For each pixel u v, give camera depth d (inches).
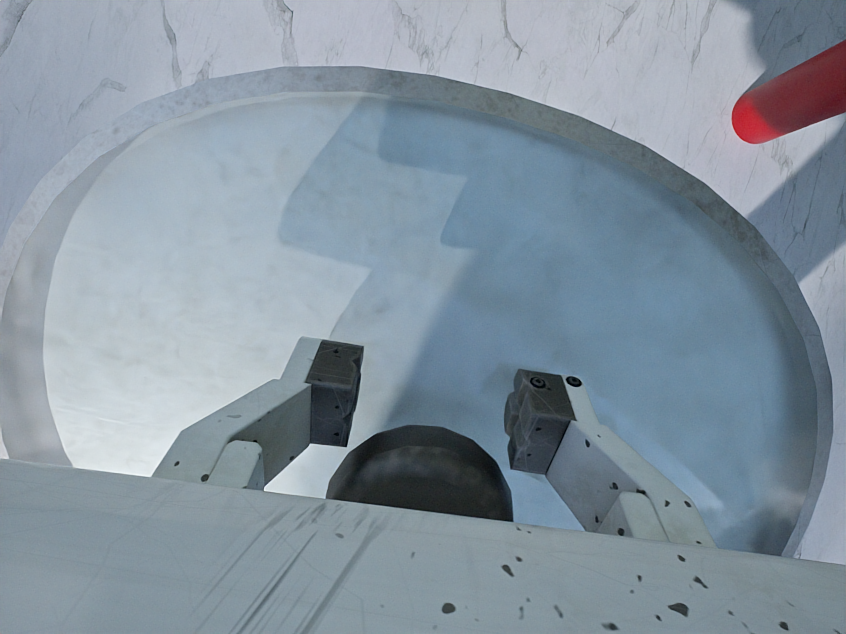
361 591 1.99
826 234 19.31
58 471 2.27
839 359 19.73
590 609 2.09
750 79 18.60
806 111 15.66
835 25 18.75
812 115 15.68
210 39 16.80
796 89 15.56
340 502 2.40
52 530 2.00
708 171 18.70
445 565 2.15
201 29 16.75
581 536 2.44
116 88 16.64
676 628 2.08
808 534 20.15
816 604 2.28
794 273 19.30
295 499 2.35
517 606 2.05
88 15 16.41
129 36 16.57
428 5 17.36
